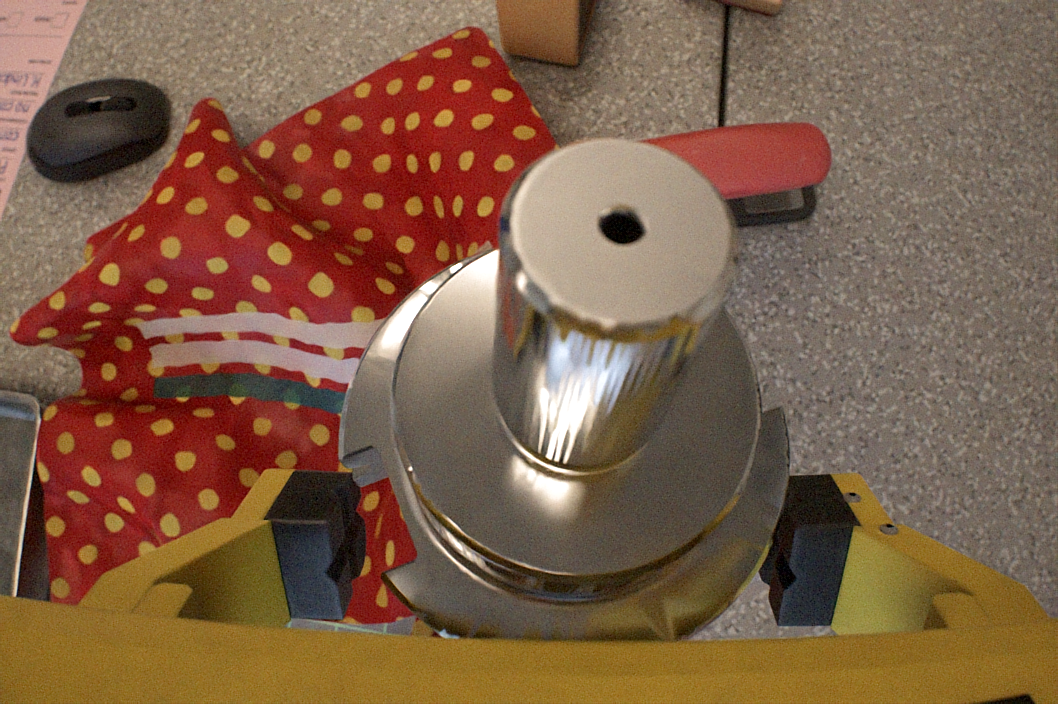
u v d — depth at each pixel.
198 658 0.064
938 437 0.375
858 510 0.101
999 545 0.362
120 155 0.419
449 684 0.062
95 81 0.416
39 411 0.366
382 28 0.441
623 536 0.082
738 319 0.394
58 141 0.404
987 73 0.414
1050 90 0.410
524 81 0.428
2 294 0.424
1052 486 0.366
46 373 0.412
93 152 0.411
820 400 0.383
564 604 0.094
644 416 0.070
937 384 0.381
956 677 0.058
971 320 0.386
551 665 0.064
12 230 0.432
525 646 0.067
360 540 0.119
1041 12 0.421
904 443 0.376
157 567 0.089
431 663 0.064
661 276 0.056
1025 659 0.059
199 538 0.096
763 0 0.414
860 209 0.402
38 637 0.065
